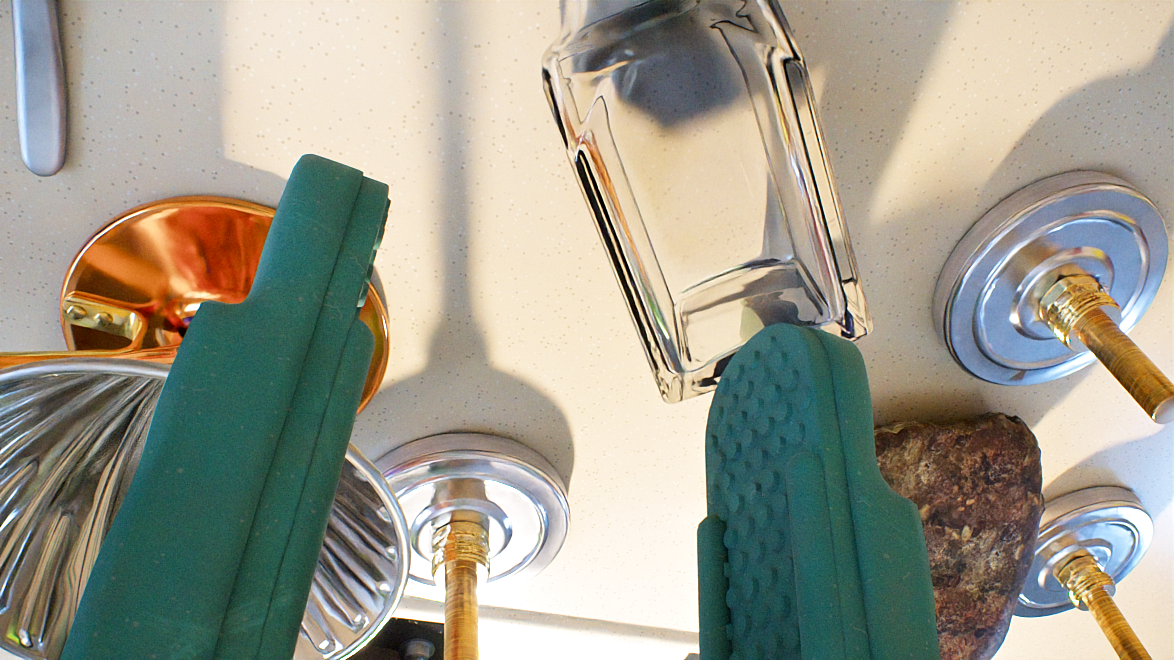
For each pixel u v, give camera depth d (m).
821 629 0.091
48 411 0.201
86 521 0.221
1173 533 0.398
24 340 0.251
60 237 0.233
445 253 0.252
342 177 0.095
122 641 0.062
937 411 0.321
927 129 0.248
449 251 0.252
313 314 0.084
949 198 0.264
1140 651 0.334
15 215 0.227
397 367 0.275
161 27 0.204
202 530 0.068
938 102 0.243
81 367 0.155
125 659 0.061
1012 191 0.265
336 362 0.082
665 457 0.317
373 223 0.094
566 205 0.247
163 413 0.073
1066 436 0.341
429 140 0.230
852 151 0.249
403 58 0.216
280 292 0.084
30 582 0.208
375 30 0.211
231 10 0.204
